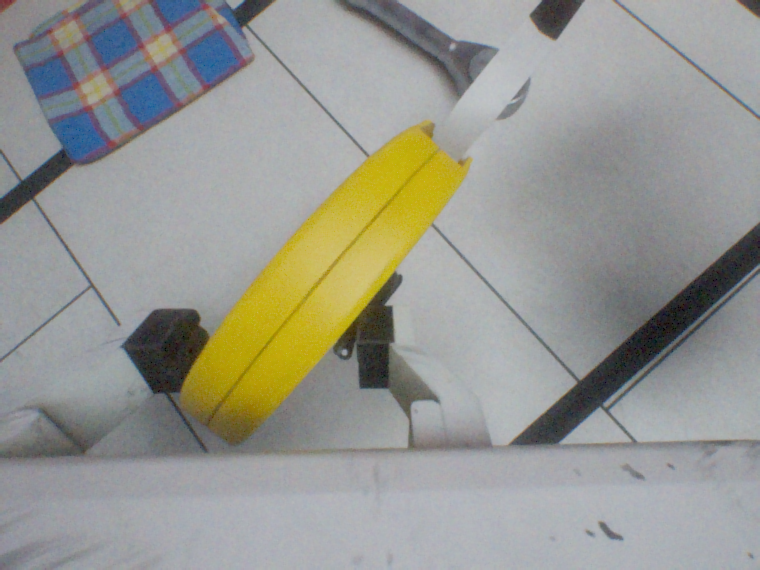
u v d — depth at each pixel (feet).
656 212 0.770
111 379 0.248
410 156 0.244
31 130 0.925
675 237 0.759
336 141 0.854
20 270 0.865
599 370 0.729
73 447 0.220
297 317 0.205
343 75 0.880
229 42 0.861
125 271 0.844
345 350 0.362
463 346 0.758
